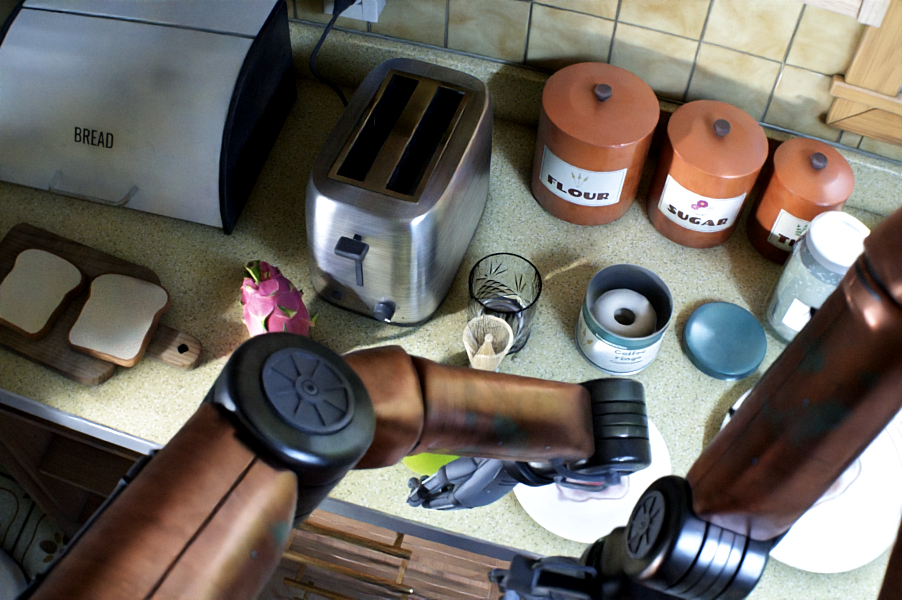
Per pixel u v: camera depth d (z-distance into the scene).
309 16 1.286
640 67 1.203
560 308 1.146
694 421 1.064
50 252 1.128
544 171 1.183
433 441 0.613
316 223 1.013
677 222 1.177
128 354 1.051
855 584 0.951
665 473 1.006
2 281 1.100
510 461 0.786
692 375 1.099
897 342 0.410
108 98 1.128
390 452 0.590
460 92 1.083
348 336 1.113
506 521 0.990
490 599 1.275
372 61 1.296
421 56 1.264
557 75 1.153
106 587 0.386
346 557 1.293
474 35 1.238
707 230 1.171
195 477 0.456
